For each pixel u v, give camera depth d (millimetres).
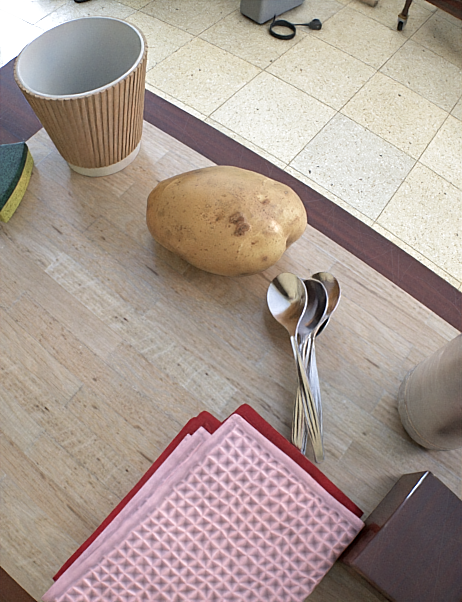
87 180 407
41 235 384
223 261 331
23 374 337
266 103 1627
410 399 306
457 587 247
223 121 1583
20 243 380
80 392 334
